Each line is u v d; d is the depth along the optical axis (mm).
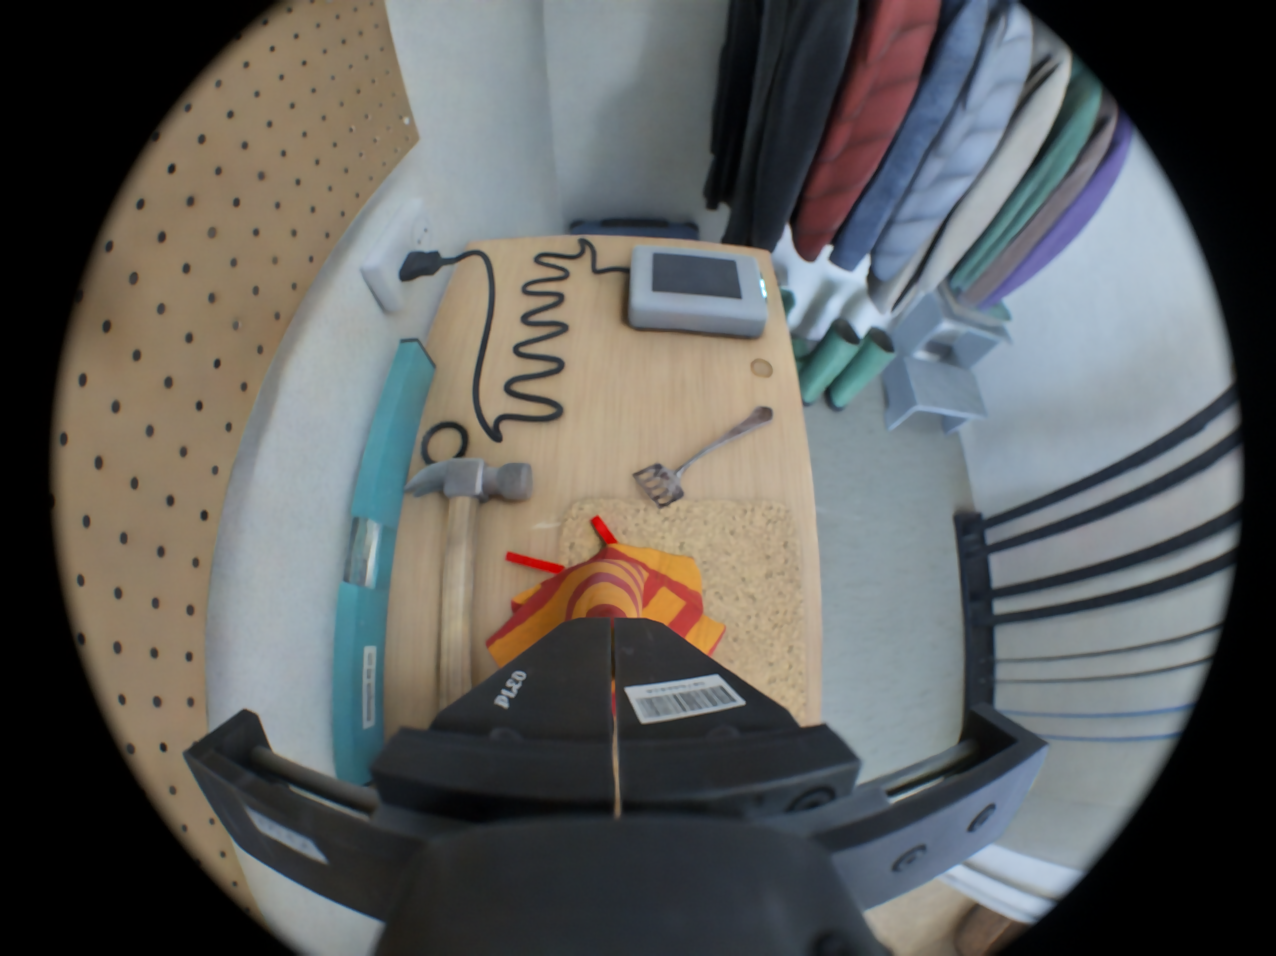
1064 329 833
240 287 130
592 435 360
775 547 328
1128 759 318
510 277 426
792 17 248
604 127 788
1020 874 339
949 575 1233
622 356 391
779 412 380
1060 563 866
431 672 278
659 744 52
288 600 206
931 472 1379
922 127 332
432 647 285
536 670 86
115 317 51
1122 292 541
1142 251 404
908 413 1290
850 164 423
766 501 342
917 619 1173
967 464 1405
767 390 388
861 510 1306
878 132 355
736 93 563
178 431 103
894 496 1333
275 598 192
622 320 408
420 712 264
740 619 306
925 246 566
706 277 382
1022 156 297
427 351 384
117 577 59
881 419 1446
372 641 262
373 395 321
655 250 397
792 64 296
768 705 71
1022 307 1020
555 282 425
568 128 786
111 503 60
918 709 1055
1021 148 285
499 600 304
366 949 113
